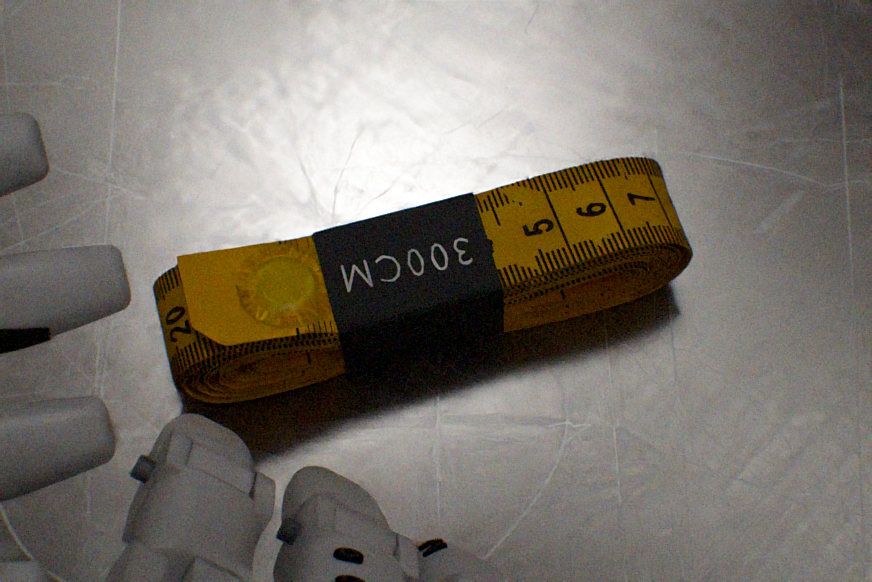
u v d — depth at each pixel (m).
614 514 0.329
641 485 0.331
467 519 0.330
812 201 0.353
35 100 0.367
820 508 0.329
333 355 0.334
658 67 0.366
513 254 0.327
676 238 0.327
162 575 0.173
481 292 0.324
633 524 0.328
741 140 0.359
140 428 0.338
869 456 0.332
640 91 0.364
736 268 0.348
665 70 0.366
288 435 0.337
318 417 0.338
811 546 0.326
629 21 0.371
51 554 0.329
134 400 0.341
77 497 0.333
